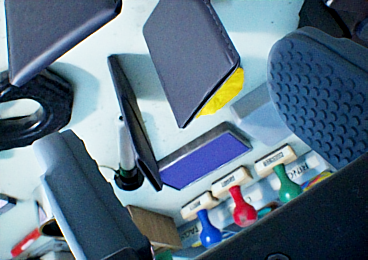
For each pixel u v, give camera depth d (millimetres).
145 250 80
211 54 267
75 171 94
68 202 88
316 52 124
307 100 137
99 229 82
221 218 685
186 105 284
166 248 637
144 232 590
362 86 113
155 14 323
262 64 432
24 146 385
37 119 369
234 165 600
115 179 495
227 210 683
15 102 365
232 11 358
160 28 316
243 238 71
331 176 79
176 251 713
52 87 340
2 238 570
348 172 79
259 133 488
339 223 71
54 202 89
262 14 372
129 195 577
